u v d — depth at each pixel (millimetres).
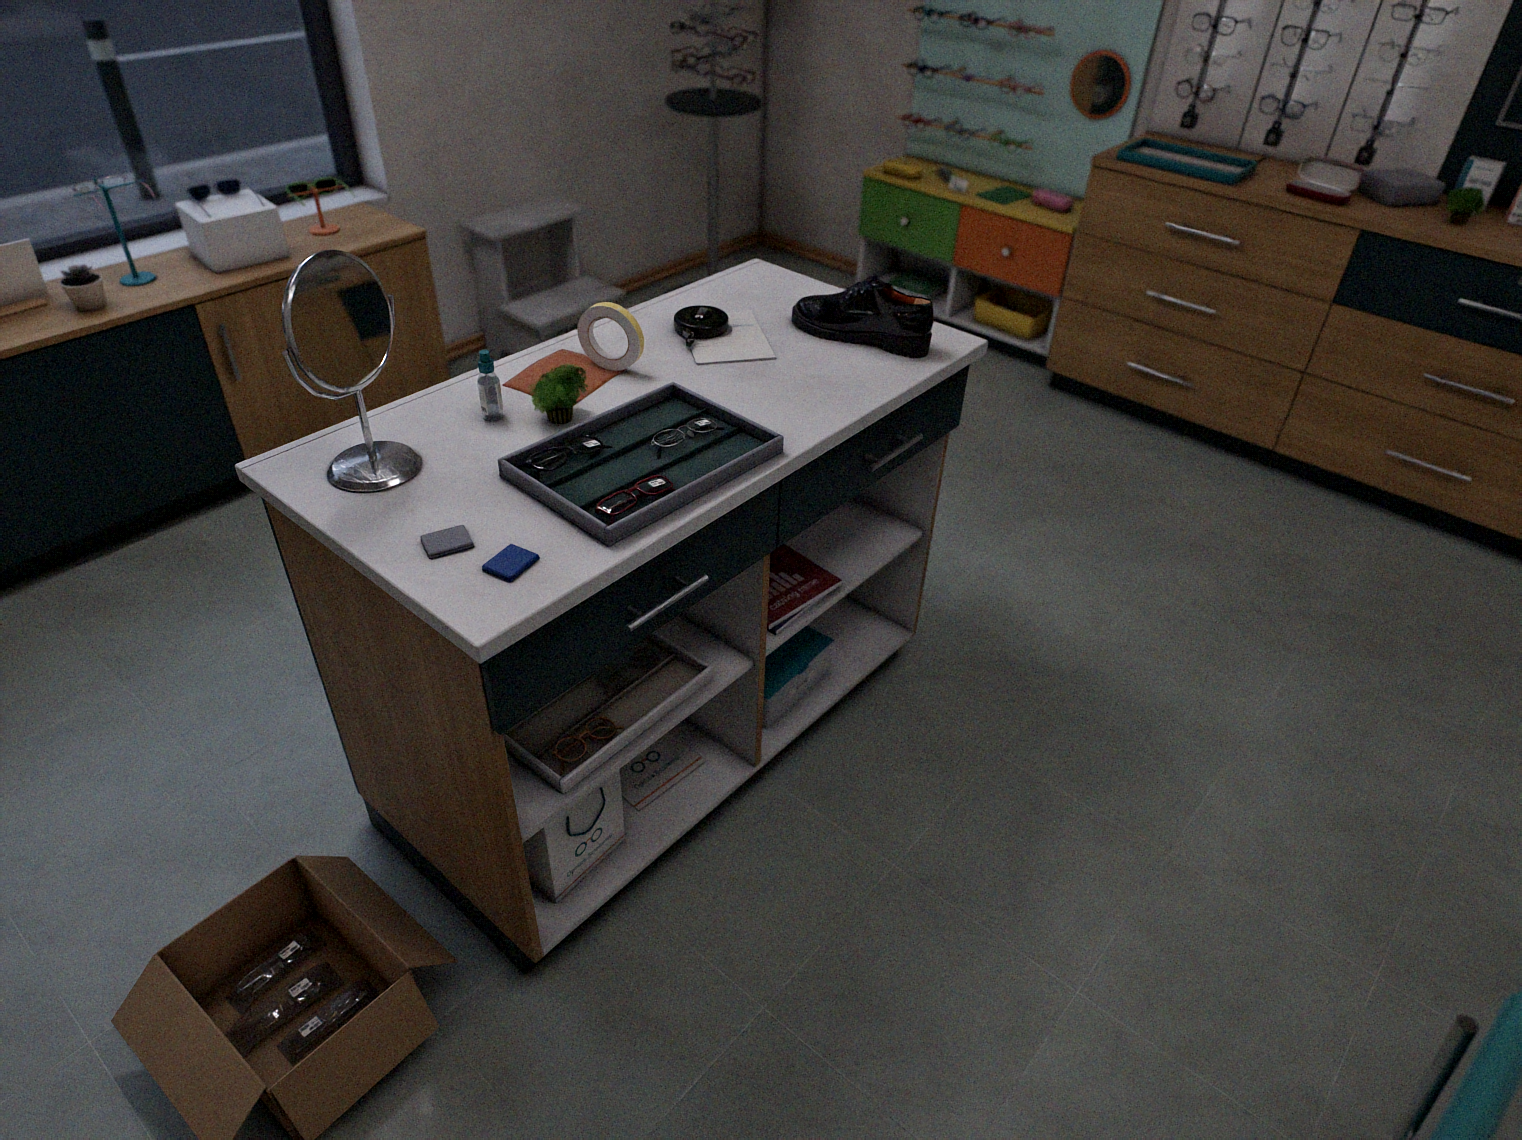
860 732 2294
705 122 4156
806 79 4179
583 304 3504
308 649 2454
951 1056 1712
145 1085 1634
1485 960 1887
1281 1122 1643
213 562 2709
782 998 1785
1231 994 1817
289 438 2955
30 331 2387
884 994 1797
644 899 1934
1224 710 2385
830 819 2098
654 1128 1606
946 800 2147
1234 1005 1801
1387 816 2149
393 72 3082
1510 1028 893
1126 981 1831
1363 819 2141
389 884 1943
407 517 1429
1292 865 2042
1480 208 2665
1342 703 2416
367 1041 1574
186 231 2737
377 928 1686
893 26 3821
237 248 2692
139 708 2284
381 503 1454
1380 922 1944
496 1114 1616
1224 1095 1675
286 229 2964
